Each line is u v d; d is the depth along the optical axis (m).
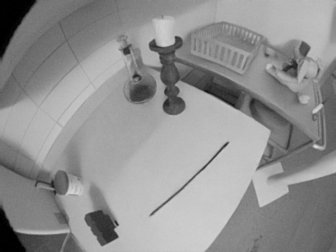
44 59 0.132
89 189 0.286
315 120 0.375
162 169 0.329
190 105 0.422
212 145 0.362
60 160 0.314
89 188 0.287
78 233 0.207
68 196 0.261
